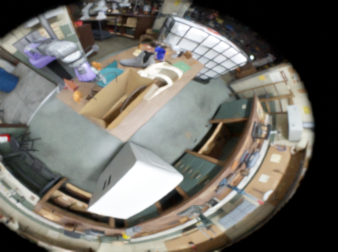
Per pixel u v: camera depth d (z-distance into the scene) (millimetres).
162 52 522
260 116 657
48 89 1177
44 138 1222
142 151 931
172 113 1423
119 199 503
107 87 296
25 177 868
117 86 360
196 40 423
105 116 584
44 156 1229
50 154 1244
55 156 1257
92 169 1334
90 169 1331
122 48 1263
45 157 1232
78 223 452
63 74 784
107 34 1031
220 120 1239
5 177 409
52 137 1241
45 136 1224
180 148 1467
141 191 515
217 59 639
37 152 1208
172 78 522
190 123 1466
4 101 977
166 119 1416
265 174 331
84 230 434
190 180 878
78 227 470
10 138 705
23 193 468
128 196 508
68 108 1253
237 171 639
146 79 309
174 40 533
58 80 816
